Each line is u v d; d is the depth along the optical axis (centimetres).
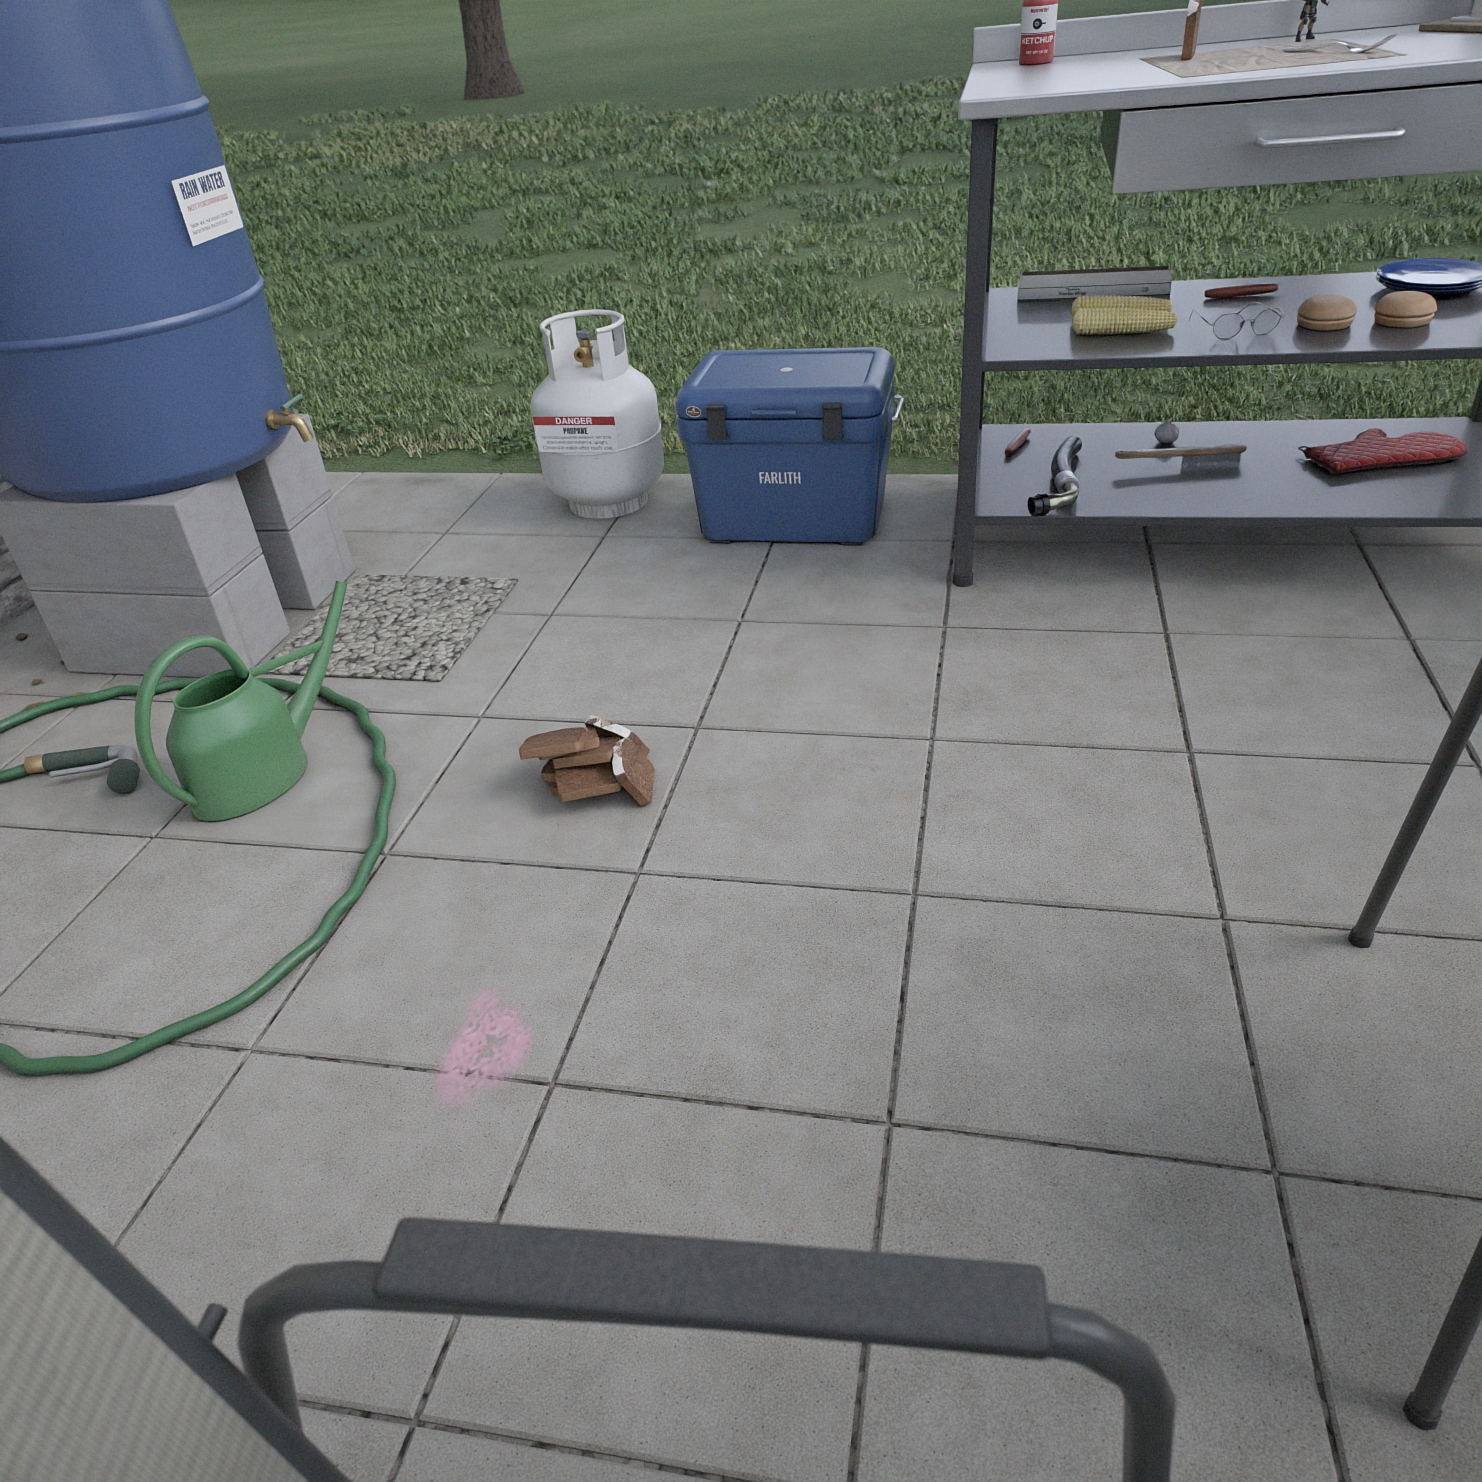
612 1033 150.2
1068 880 167.7
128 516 216.9
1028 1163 130.0
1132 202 538.3
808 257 495.3
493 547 280.0
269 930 171.9
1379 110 184.1
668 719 210.9
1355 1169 126.8
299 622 254.4
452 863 181.6
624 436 274.5
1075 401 326.5
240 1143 140.8
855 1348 114.8
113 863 188.2
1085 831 176.4
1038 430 271.8
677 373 376.9
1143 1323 114.7
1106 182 581.0
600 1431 110.3
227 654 191.3
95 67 184.6
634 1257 54.4
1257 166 191.2
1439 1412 105.3
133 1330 54.3
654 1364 115.0
